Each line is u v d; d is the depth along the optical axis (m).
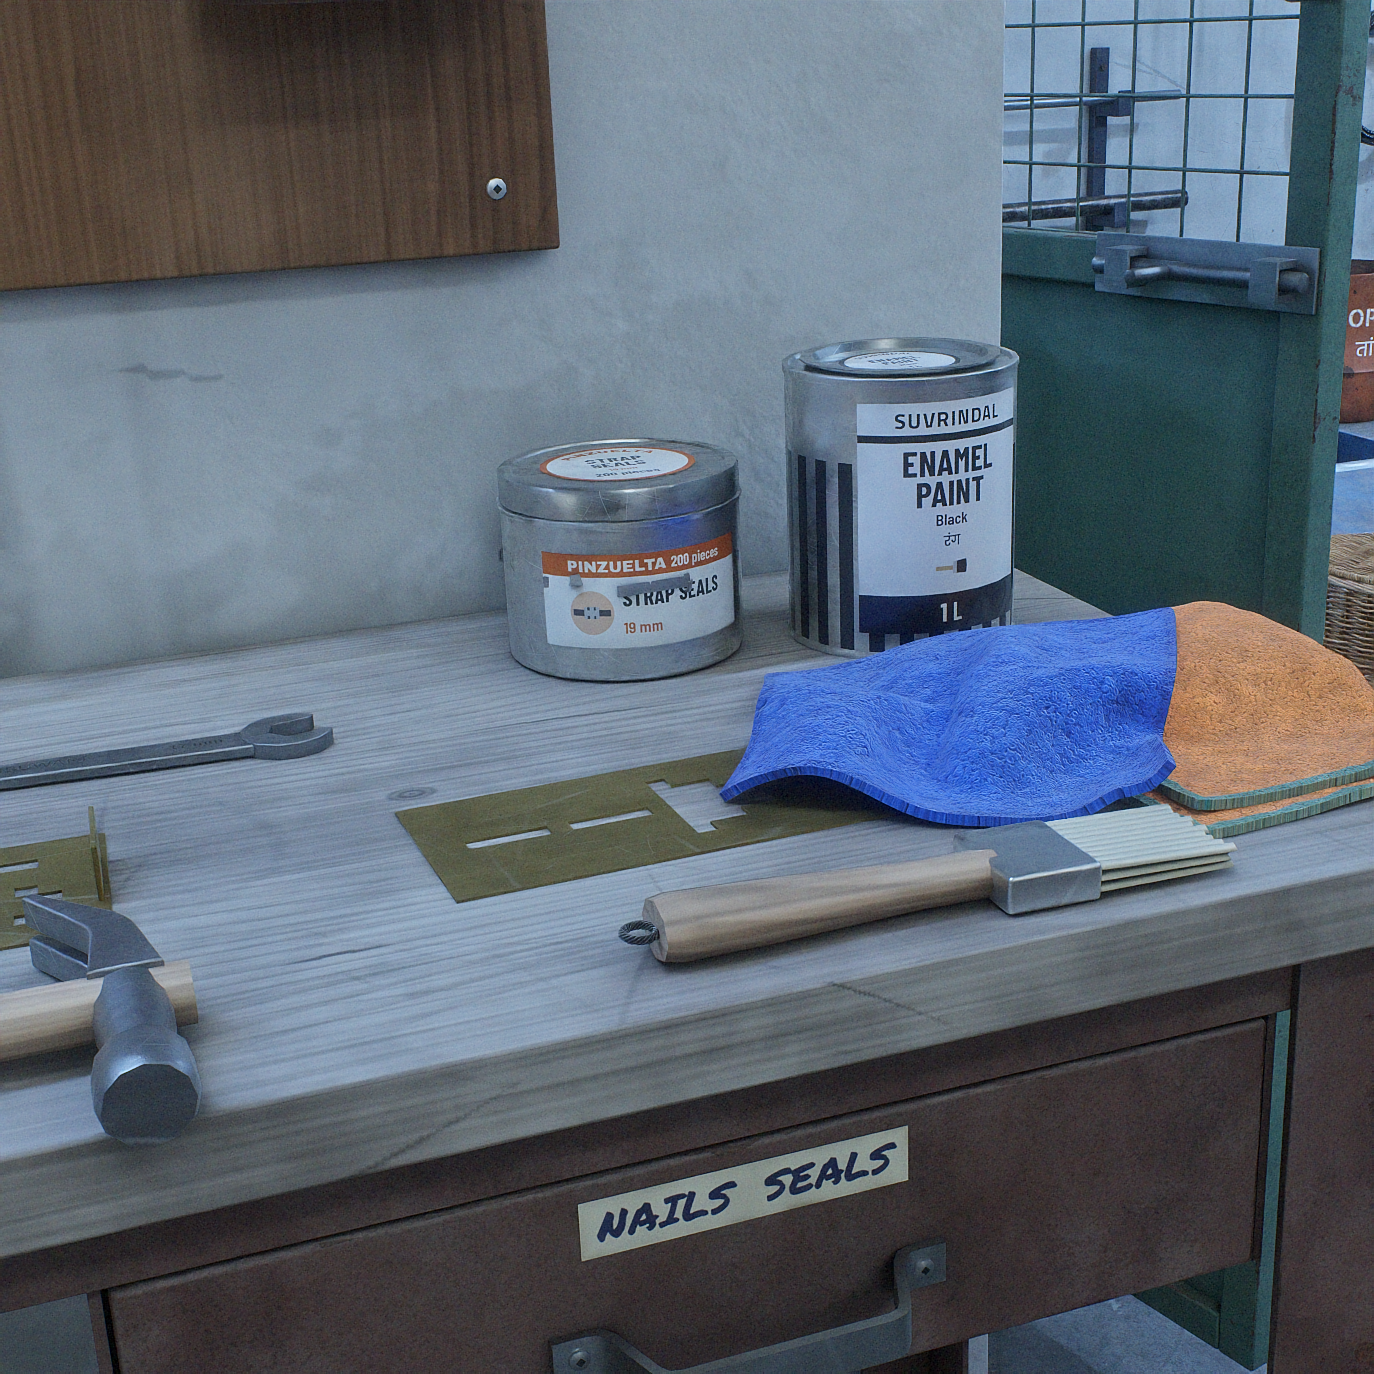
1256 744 0.751
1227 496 1.415
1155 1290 1.654
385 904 0.663
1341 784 0.716
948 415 0.853
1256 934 0.652
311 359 0.926
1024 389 1.557
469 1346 0.639
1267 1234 1.545
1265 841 0.684
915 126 0.995
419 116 0.890
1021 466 1.579
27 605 0.915
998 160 1.016
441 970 0.615
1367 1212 0.753
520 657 0.898
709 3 0.940
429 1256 0.623
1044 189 5.165
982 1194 0.695
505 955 0.623
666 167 0.957
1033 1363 1.694
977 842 0.656
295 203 0.882
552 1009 0.588
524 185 0.915
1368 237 5.558
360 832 0.724
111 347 0.893
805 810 0.723
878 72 0.980
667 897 0.610
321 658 0.927
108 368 0.895
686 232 0.970
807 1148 0.662
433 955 0.625
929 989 0.612
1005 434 0.878
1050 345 1.523
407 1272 0.622
